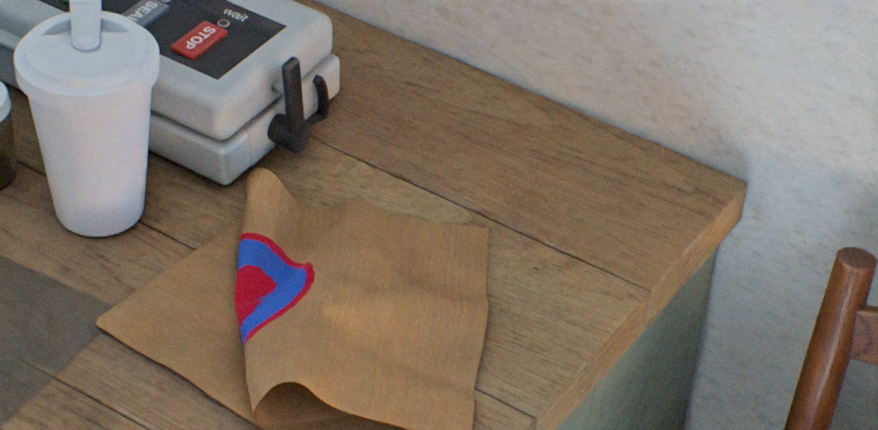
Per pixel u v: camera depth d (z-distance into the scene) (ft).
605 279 4.434
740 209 4.765
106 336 4.217
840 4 4.344
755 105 4.629
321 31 4.697
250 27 4.658
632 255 4.502
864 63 4.391
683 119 4.779
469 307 4.265
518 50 4.968
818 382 4.670
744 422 5.218
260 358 4.021
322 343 4.033
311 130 4.813
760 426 5.191
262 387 3.958
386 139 4.799
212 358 4.142
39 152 4.700
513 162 4.751
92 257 4.413
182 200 4.584
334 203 4.601
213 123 4.482
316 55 4.713
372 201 4.613
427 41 5.134
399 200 4.620
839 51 4.412
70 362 4.150
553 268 4.456
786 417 5.119
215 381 4.105
